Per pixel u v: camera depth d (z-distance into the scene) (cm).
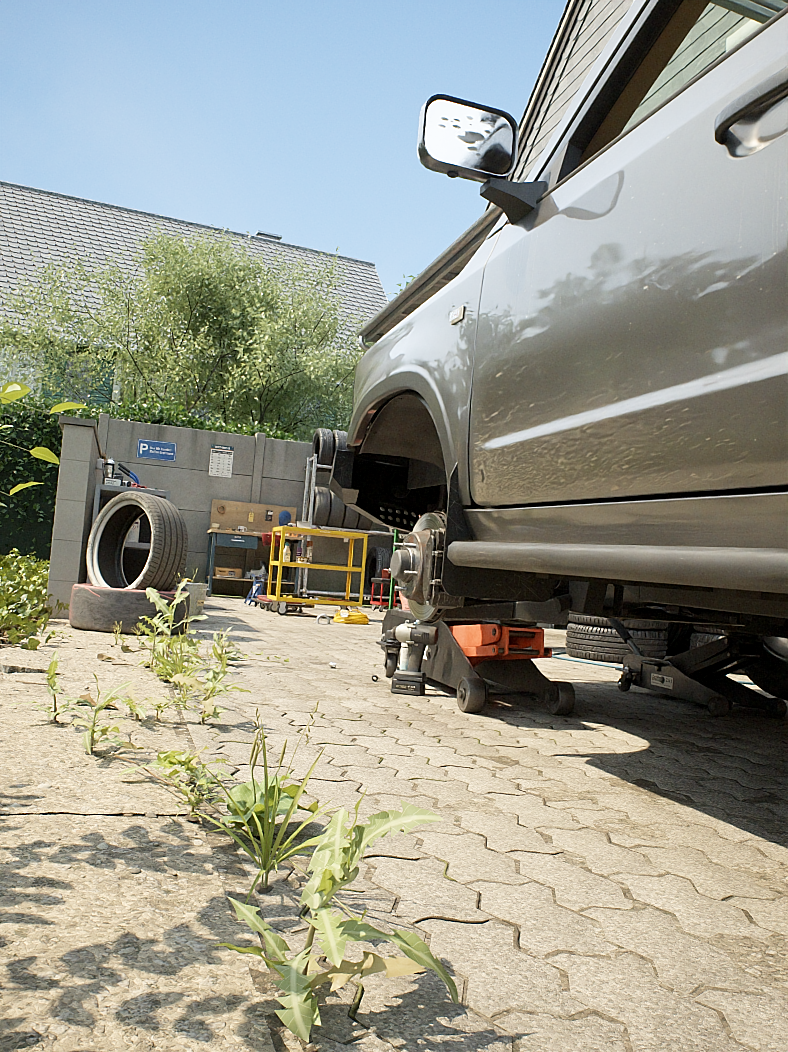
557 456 165.4
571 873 118.7
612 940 95.7
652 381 138.1
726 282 120.7
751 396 115.1
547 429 169.4
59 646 357.0
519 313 182.9
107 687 256.9
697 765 204.9
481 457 198.6
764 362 114.1
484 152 189.3
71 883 100.6
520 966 87.6
